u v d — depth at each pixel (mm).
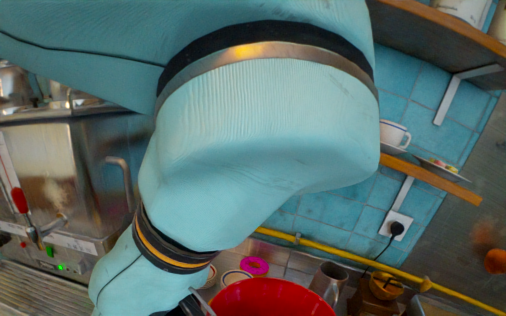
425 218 615
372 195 616
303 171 73
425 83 384
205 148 52
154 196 90
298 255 801
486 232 573
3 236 515
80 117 293
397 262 743
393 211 621
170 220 96
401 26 250
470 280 698
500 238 568
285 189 87
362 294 642
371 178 584
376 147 59
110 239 475
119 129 375
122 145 402
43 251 523
